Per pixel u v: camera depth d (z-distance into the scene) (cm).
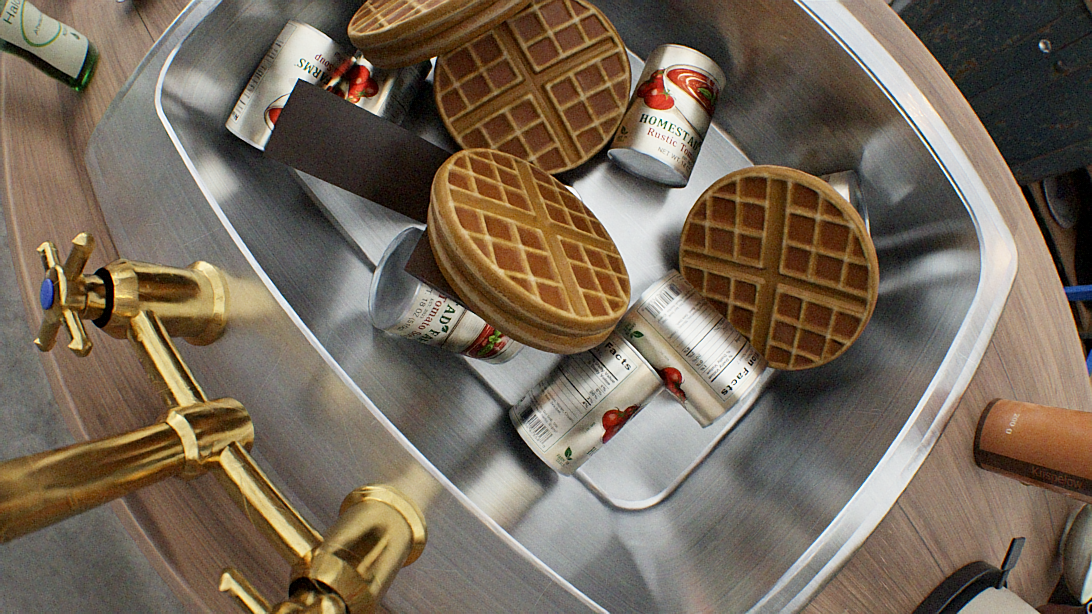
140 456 10.3
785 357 33.5
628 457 40.6
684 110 33.4
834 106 27.8
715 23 30.8
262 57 31.1
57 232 17.4
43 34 14.8
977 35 64.4
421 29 24.6
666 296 33.3
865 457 23.3
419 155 37.7
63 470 6.8
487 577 21.3
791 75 29.1
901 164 26.0
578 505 33.7
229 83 30.0
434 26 24.6
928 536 21.6
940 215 25.5
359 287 34.2
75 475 7.2
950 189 23.0
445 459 23.5
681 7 32.0
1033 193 78.9
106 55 22.9
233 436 15.5
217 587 14.2
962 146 22.7
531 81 34.5
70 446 7.7
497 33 31.9
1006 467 18.2
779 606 21.2
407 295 28.7
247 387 21.7
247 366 21.7
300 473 21.5
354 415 21.6
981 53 67.2
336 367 22.0
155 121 22.3
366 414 21.7
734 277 34.0
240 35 27.2
